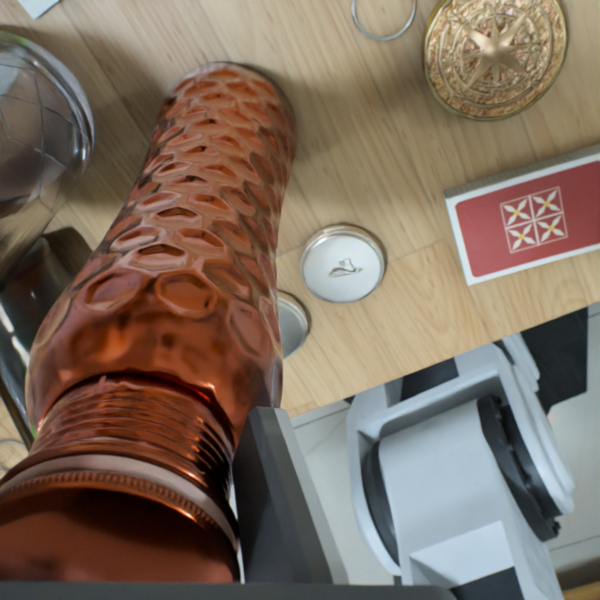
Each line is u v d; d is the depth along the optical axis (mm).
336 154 400
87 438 154
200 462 161
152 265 197
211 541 144
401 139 395
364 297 437
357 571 1739
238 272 209
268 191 291
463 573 617
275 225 283
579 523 1639
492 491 608
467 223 408
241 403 183
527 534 604
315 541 132
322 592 108
